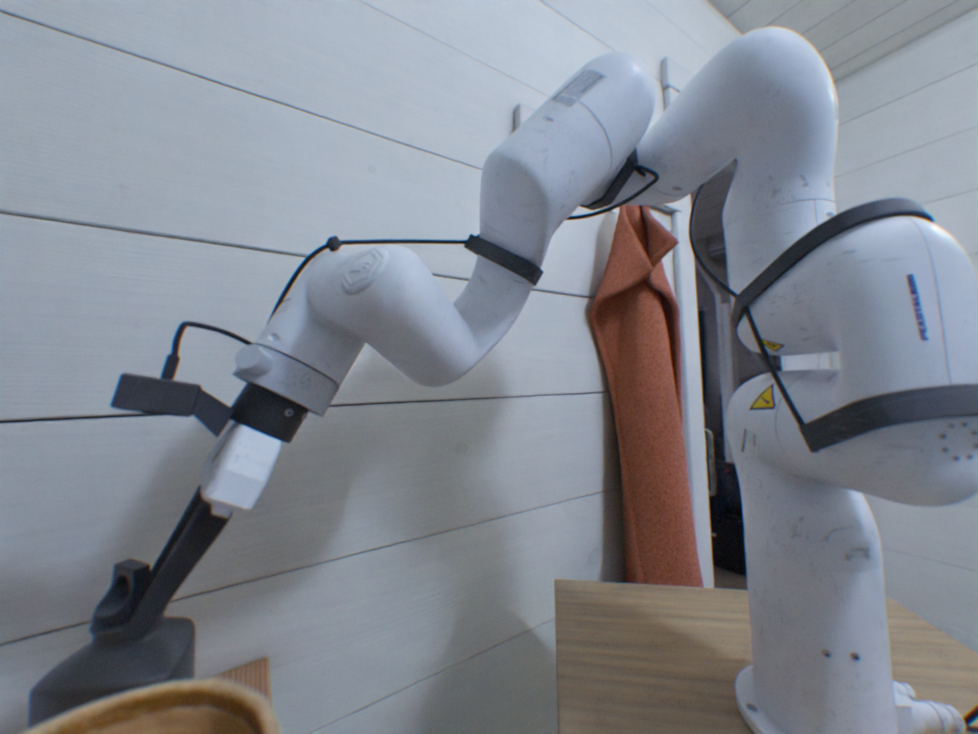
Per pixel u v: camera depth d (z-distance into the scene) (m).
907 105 1.315
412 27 0.605
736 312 0.355
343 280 0.268
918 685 0.375
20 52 0.370
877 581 0.300
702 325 4.677
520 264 0.329
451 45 0.642
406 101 0.588
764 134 0.318
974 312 0.242
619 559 0.777
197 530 0.240
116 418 0.390
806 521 0.312
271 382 0.278
